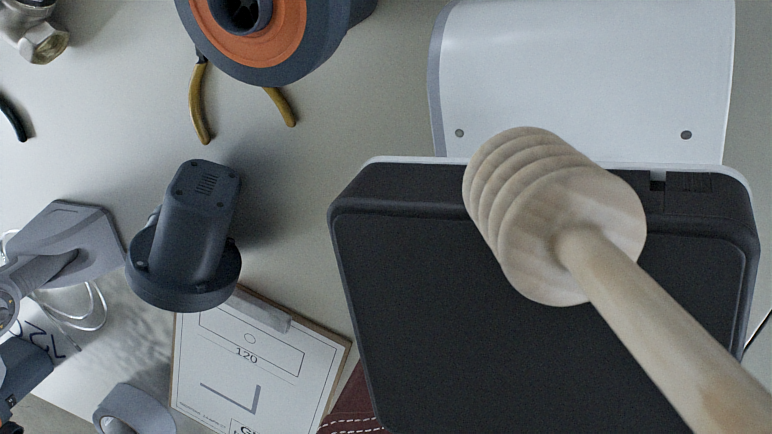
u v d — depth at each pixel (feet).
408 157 0.800
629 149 0.997
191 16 1.147
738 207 0.594
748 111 1.222
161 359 2.591
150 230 1.897
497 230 0.271
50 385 3.149
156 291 1.734
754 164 1.270
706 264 0.590
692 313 0.624
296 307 2.074
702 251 0.585
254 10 1.166
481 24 1.054
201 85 1.724
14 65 1.977
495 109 1.048
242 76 1.179
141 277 1.734
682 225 0.584
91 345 2.760
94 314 2.607
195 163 1.778
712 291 0.603
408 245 0.719
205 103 1.753
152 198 2.062
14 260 2.052
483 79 1.036
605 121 0.987
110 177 2.089
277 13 1.069
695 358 0.164
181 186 1.672
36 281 2.055
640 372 0.689
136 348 2.622
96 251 2.180
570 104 0.994
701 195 0.615
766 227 1.329
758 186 1.290
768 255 1.360
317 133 1.658
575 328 0.691
